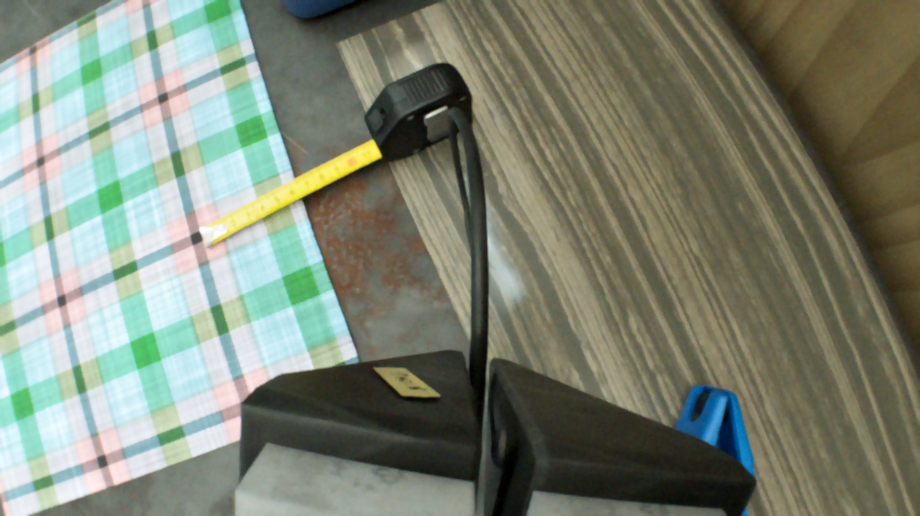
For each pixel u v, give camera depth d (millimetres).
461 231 282
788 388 262
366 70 303
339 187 289
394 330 272
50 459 253
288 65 306
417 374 76
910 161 245
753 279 275
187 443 257
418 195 286
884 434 255
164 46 308
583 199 285
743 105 297
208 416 260
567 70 302
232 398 262
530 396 74
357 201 287
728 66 303
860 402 259
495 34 307
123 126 296
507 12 311
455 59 304
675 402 261
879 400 259
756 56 306
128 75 304
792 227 281
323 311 272
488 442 87
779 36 303
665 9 312
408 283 277
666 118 295
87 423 258
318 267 277
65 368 265
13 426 257
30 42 316
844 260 277
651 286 274
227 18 312
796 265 276
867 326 268
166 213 284
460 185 256
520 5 312
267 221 282
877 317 269
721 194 285
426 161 290
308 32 310
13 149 295
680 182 287
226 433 258
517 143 292
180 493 253
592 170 288
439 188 287
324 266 277
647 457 51
